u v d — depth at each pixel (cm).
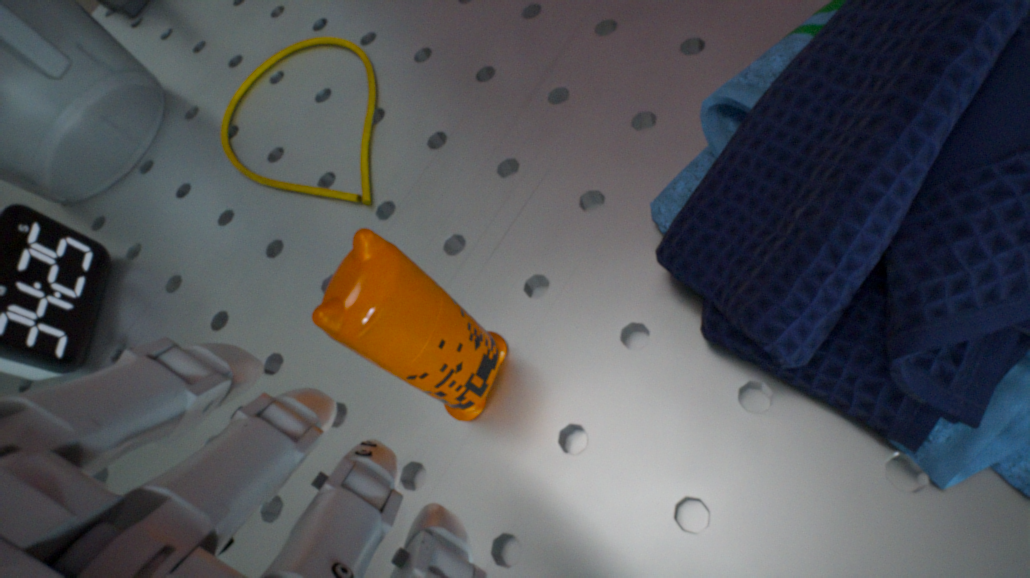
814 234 17.9
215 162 38.4
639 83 29.7
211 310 32.9
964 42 16.1
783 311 18.1
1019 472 17.8
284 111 38.2
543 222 28.1
